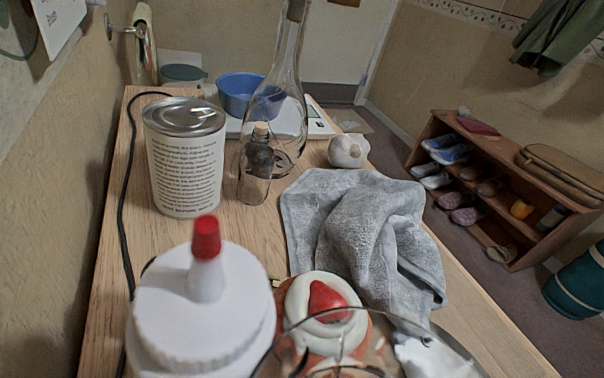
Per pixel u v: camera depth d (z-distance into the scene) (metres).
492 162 1.683
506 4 1.609
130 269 0.249
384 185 0.376
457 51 1.897
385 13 2.314
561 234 1.274
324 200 0.340
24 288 0.175
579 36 1.240
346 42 2.361
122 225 0.283
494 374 0.239
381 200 0.281
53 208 0.226
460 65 1.885
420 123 2.220
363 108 2.781
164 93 0.519
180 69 1.694
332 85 2.579
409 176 1.966
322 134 0.483
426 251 0.289
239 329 0.082
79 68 0.325
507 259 1.440
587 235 1.364
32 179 0.196
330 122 0.567
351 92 2.699
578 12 1.209
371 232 0.258
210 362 0.078
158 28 1.859
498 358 0.251
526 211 1.378
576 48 1.269
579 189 1.172
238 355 0.084
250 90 0.532
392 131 2.485
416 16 2.180
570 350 1.161
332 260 0.282
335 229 0.281
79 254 0.277
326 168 0.438
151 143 0.256
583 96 1.340
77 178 0.289
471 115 1.842
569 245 1.429
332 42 2.321
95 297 0.230
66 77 0.280
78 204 0.285
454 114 1.771
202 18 1.906
